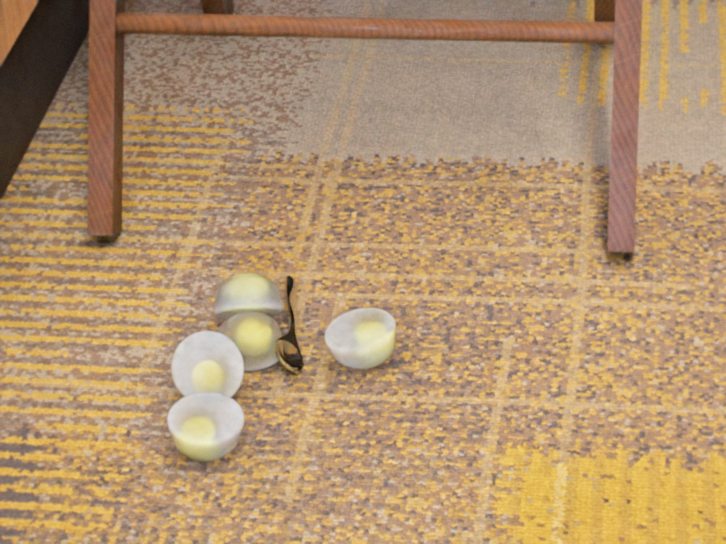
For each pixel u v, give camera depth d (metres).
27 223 1.789
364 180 1.829
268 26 1.708
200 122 1.928
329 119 1.924
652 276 1.686
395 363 1.598
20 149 1.874
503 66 1.999
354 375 1.587
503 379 1.576
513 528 1.432
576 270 1.698
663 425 1.522
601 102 1.932
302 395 1.568
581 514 1.441
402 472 1.487
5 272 1.725
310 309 1.664
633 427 1.521
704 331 1.619
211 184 1.833
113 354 1.622
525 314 1.647
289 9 2.119
